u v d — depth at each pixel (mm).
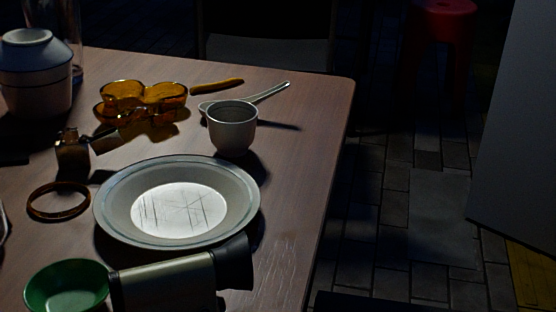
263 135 818
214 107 769
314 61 1795
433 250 1798
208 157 724
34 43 778
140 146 778
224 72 996
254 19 1614
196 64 1020
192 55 3044
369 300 947
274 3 1581
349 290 1637
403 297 1624
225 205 668
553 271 1741
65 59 803
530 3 1549
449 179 2143
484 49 3317
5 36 791
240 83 961
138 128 819
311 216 664
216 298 488
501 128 1733
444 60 3140
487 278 1708
